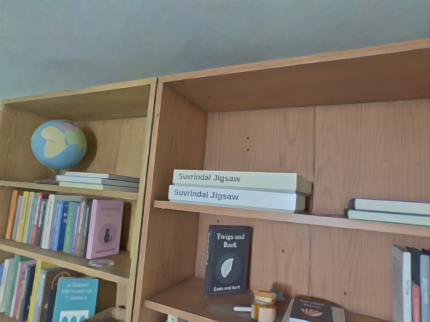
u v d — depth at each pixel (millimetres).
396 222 499
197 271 949
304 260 808
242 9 679
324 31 739
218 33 788
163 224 784
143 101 949
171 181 816
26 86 1355
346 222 538
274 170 886
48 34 863
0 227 1111
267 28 746
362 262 745
